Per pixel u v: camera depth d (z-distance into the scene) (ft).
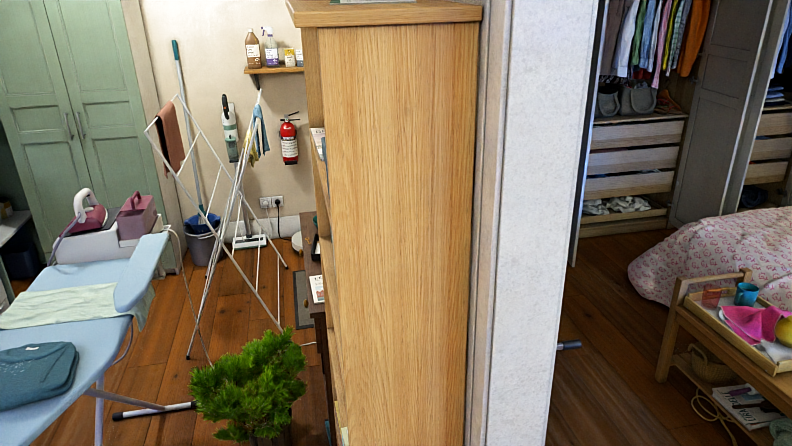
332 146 2.849
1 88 10.119
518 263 3.053
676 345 9.653
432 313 3.402
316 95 5.013
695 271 9.746
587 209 13.807
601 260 12.545
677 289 8.110
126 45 10.246
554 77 2.656
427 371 3.580
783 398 6.460
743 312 7.739
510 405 3.479
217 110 12.480
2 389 4.365
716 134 11.952
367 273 3.195
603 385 8.760
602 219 13.556
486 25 2.697
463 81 2.850
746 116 11.515
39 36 9.916
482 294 3.235
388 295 3.284
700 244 9.774
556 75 2.654
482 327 3.299
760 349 7.041
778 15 10.543
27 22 9.802
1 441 4.070
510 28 2.539
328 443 7.787
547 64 2.622
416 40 2.719
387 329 3.382
